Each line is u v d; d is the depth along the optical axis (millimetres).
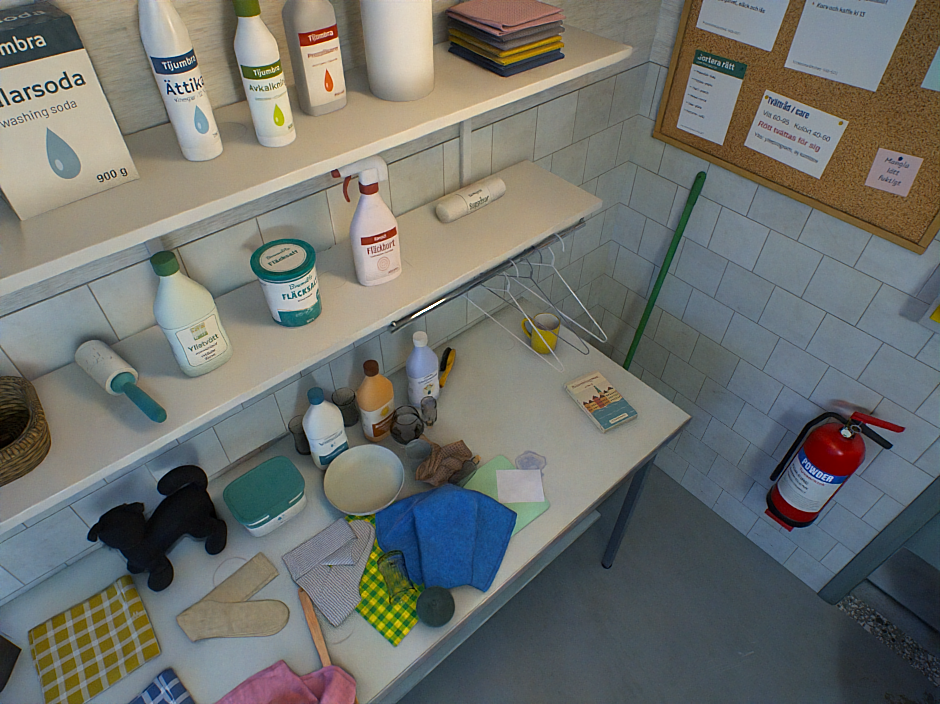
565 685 1948
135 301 1065
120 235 714
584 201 1401
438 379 1587
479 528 1336
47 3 691
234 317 1113
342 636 1195
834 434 1664
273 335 1080
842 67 1329
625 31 1557
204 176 810
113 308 1045
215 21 908
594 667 1986
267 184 805
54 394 980
